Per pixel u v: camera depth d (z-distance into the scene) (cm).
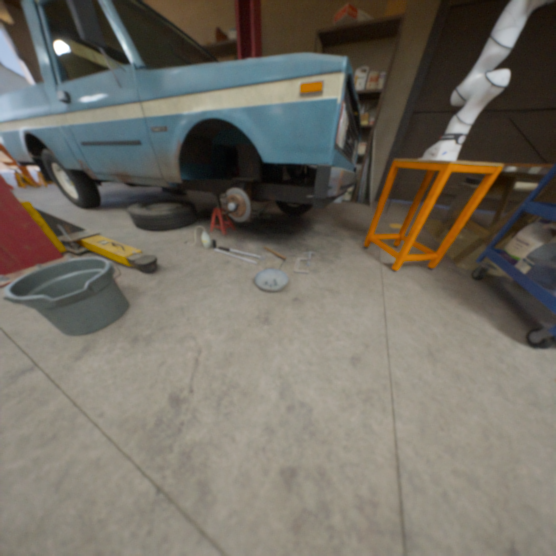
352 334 84.8
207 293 104.3
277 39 312.3
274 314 93.1
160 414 55.6
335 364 72.0
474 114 95.8
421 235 208.2
